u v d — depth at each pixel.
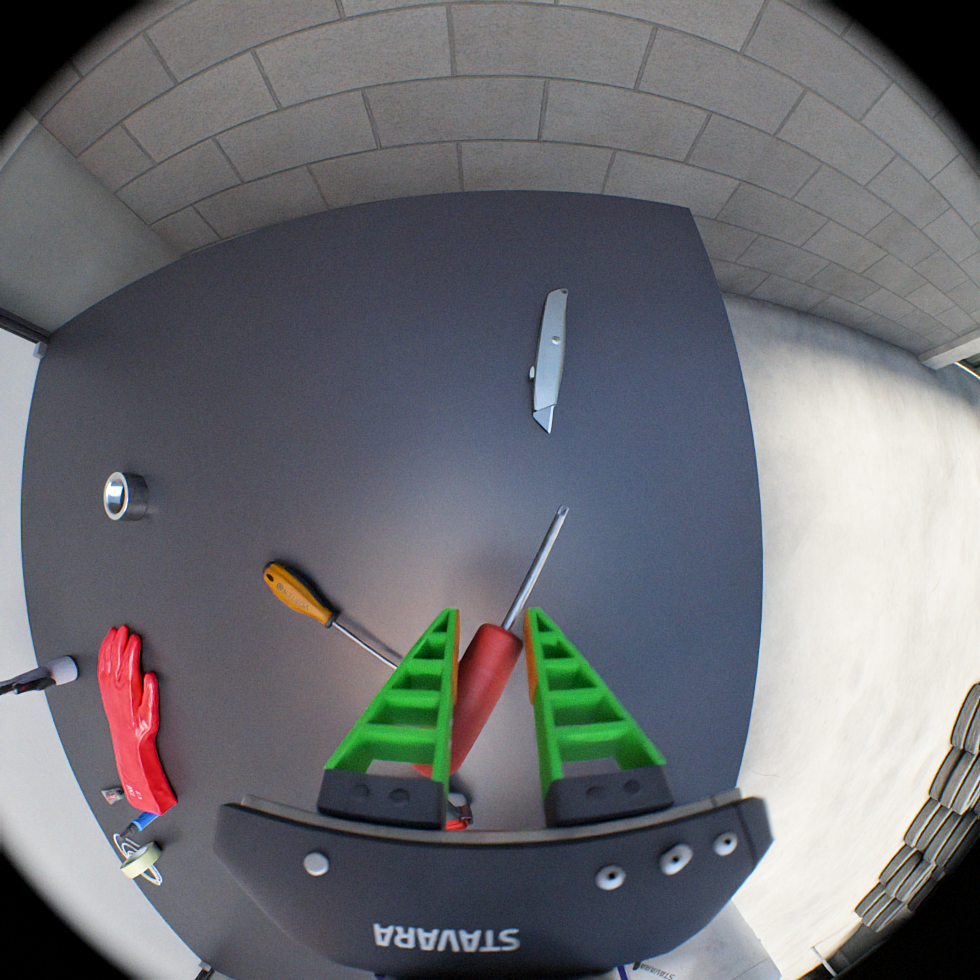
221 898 0.328
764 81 0.336
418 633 0.376
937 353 1.107
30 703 0.307
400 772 0.363
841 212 0.636
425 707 0.108
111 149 0.356
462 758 0.123
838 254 0.833
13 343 0.325
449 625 0.138
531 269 0.407
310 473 0.390
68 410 0.403
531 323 0.401
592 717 0.112
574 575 0.380
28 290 0.346
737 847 0.050
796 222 0.772
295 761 0.363
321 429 0.394
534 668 0.119
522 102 0.568
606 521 0.384
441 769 0.083
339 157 0.696
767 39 0.216
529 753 0.364
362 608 0.379
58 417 0.403
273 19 0.239
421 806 0.073
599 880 0.051
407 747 0.096
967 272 0.471
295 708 0.369
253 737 0.365
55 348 0.416
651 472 0.388
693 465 0.388
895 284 0.827
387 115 0.586
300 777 0.361
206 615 0.378
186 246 0.862
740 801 0.062
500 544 0.383
